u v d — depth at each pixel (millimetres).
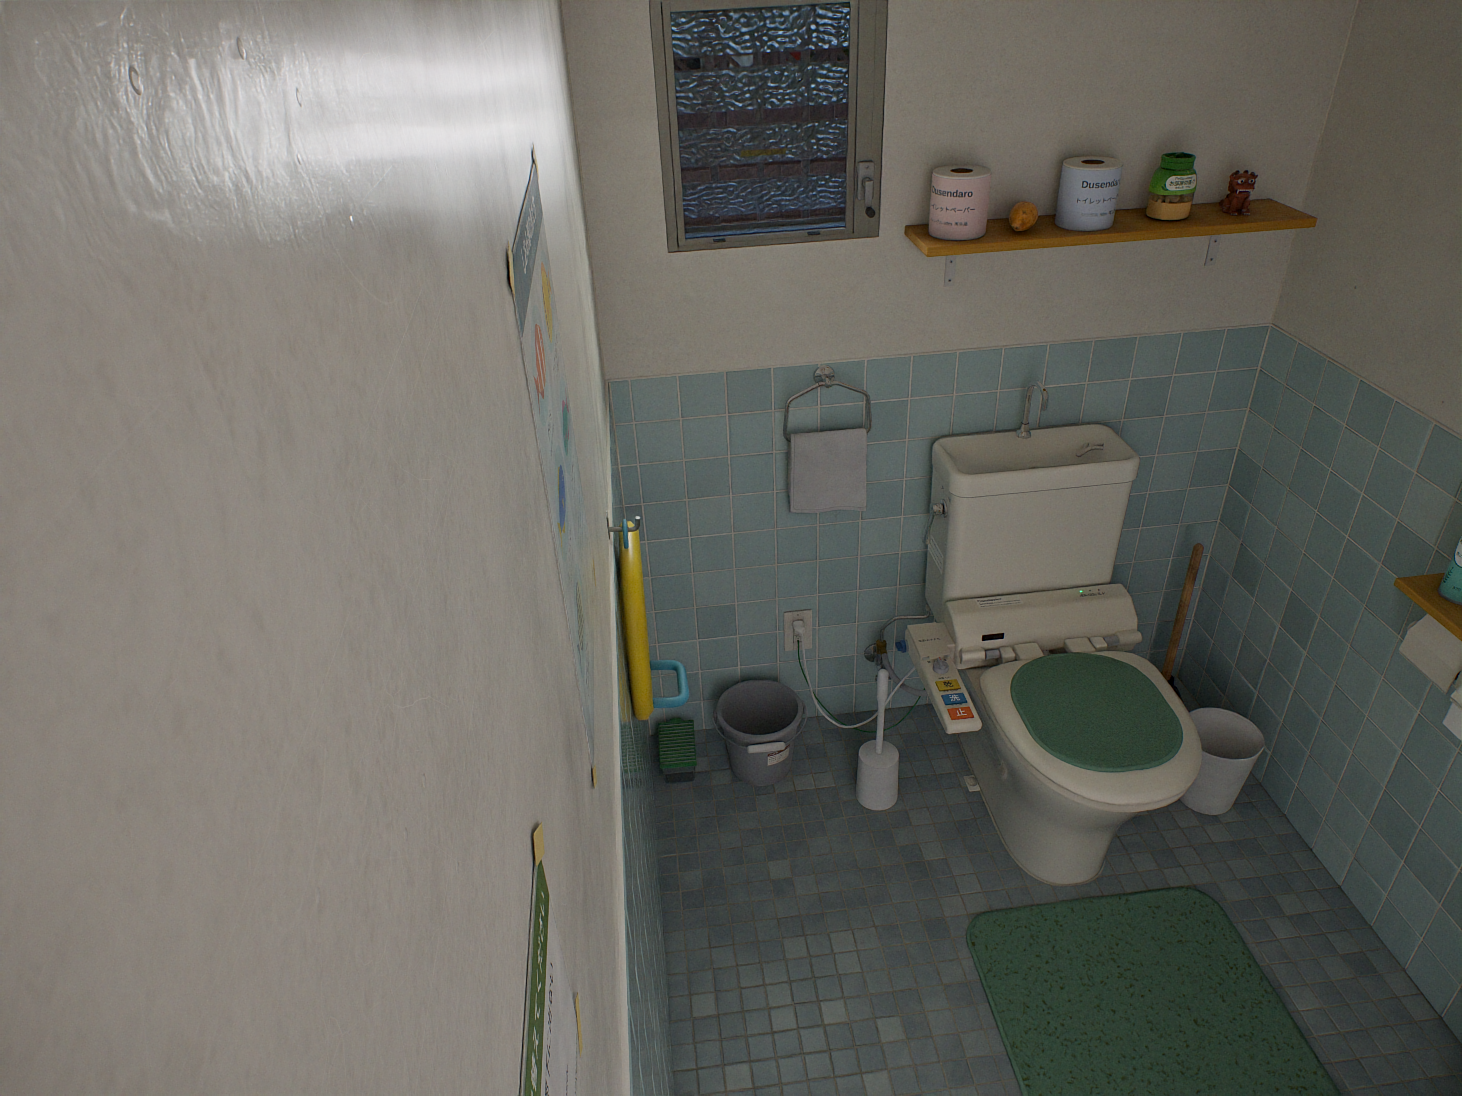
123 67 143
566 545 762
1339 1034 1830
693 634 2412
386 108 307
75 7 132
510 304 572
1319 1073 1760
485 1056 314
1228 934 2000
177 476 147
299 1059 170
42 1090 104
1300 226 1870
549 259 892
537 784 489
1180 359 2164
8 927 101
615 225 1875
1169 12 1789
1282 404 2130
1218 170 1956
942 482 2127
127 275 138
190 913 138
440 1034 263
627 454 2128
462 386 391
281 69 212
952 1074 1797
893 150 1862
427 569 301
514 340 574
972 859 2199
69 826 113
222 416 165
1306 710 2151
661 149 1816
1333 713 2064
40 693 110
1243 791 2334
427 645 291
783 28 1740
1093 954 1979
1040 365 2132
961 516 2080
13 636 106
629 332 1991
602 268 1916
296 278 208
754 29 1735
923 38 1764
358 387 246
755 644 2451
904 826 2287
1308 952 1974
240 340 176
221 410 165
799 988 1953
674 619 2380
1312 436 2045
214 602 155
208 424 159
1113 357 2142
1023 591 2208
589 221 1865
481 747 357
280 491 188
